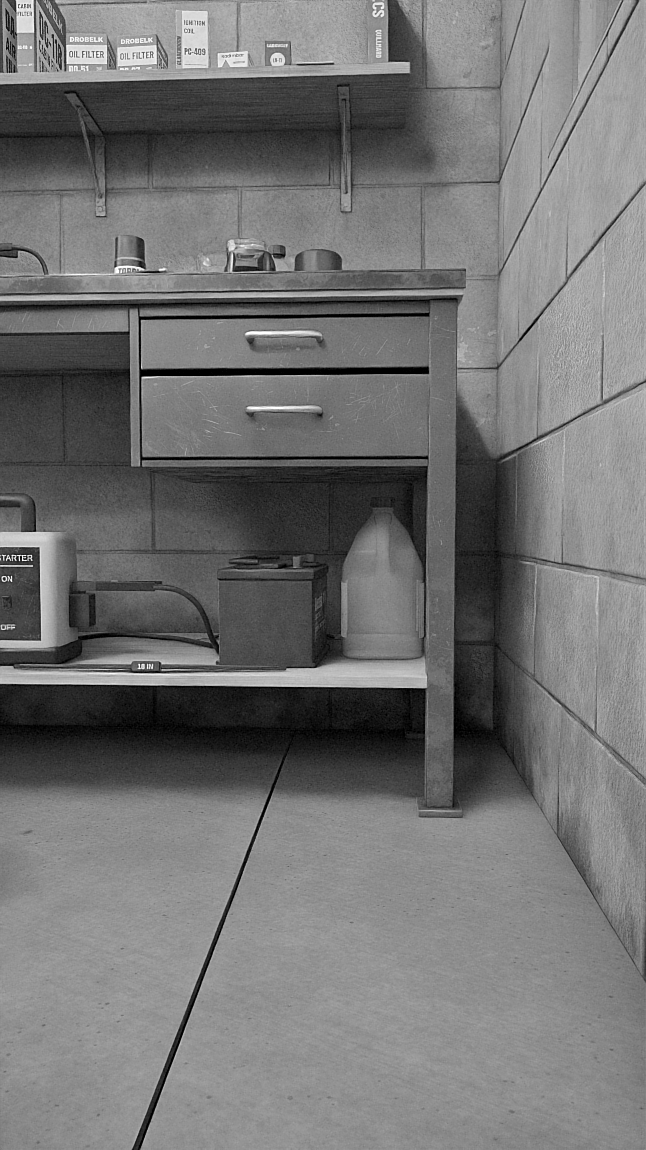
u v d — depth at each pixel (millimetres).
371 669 1466
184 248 1953
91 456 1989
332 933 993
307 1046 776
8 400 1993
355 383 1379
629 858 932
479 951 950
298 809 1430
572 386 1203
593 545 1086
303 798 1488
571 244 1213
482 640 1965
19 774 1633
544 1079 730
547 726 1366
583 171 1145
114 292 1364
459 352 1933
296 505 1970
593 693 1084
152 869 1178
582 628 1141
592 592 1091
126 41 1759
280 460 1398
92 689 2018
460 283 1335
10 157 1963
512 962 926
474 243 1919
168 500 1985
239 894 1098
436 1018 820
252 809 1430
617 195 986
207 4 1922
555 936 986
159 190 1952
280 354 1383
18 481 2001
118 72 1709
